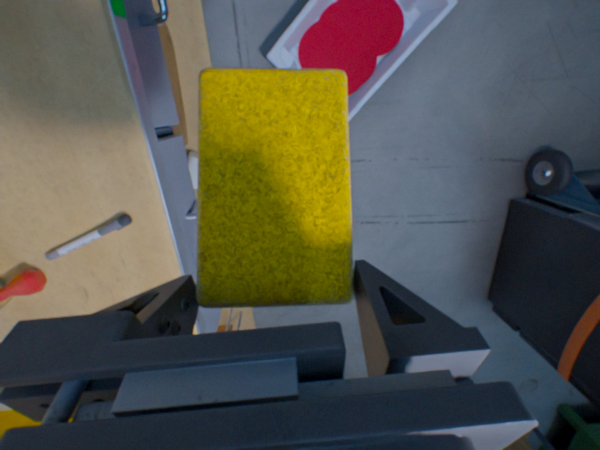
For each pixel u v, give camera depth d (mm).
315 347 64
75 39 282
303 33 1034
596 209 1062
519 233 1313
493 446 61
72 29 279
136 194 348
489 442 59
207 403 59
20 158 323
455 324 94
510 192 1348
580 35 1102
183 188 488
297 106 125
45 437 54
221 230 119
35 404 72
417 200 1336
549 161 1178
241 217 120
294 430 52
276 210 121
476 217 1390
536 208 1215
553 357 1196
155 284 400
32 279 357
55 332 72
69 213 352
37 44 282
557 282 1147
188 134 969
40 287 366
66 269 382
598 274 991
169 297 99
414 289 1542
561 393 1973
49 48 284
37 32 278
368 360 114
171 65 836
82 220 357
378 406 54
